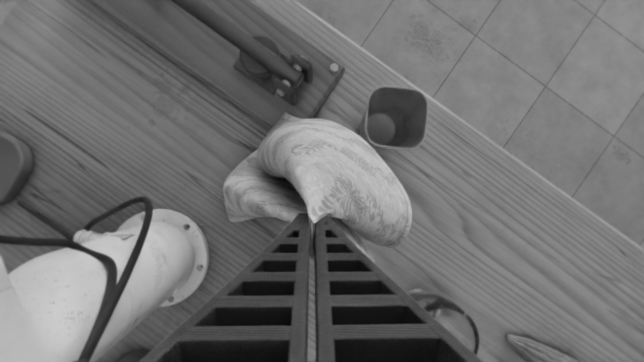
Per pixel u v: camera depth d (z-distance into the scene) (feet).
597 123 4.079
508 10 4.013
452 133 1.437
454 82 4.009
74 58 1.377
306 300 0.239
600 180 4.094
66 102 1.380
